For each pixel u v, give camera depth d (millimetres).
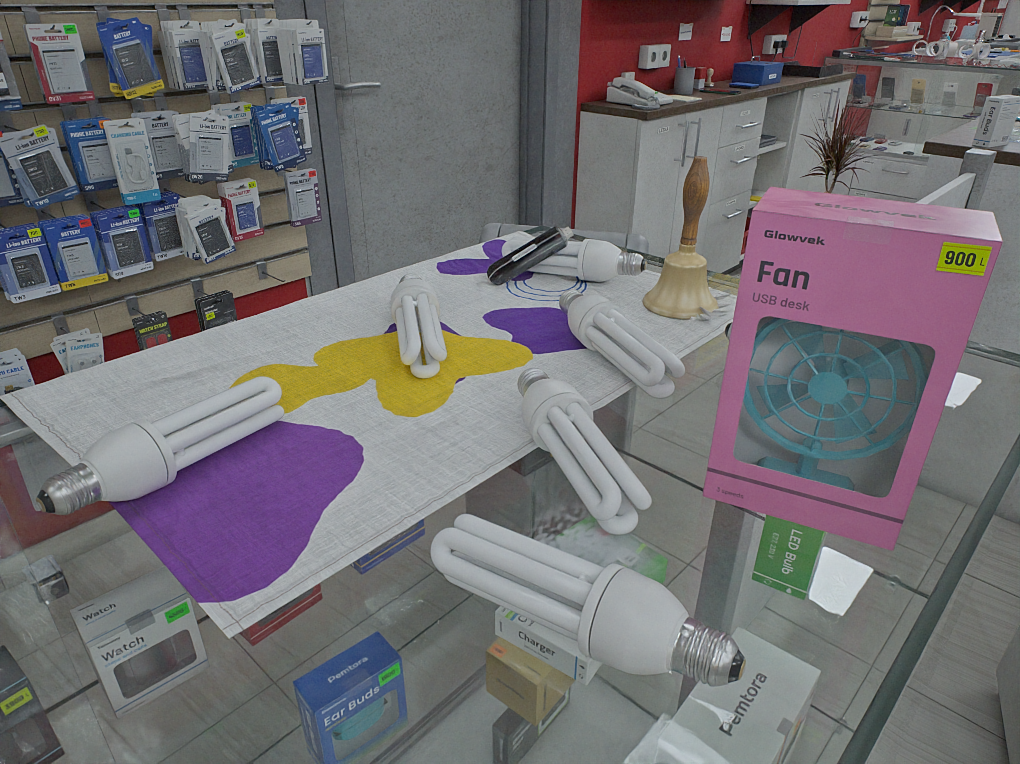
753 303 416
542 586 369
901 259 370
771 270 403
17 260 1355
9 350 1477
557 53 2473
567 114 2627
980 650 1576
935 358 384
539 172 2640
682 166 2749
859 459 470
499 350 684
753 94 3020
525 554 389
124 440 459
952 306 369
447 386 621
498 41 2404
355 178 2169
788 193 425
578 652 711
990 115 1690
